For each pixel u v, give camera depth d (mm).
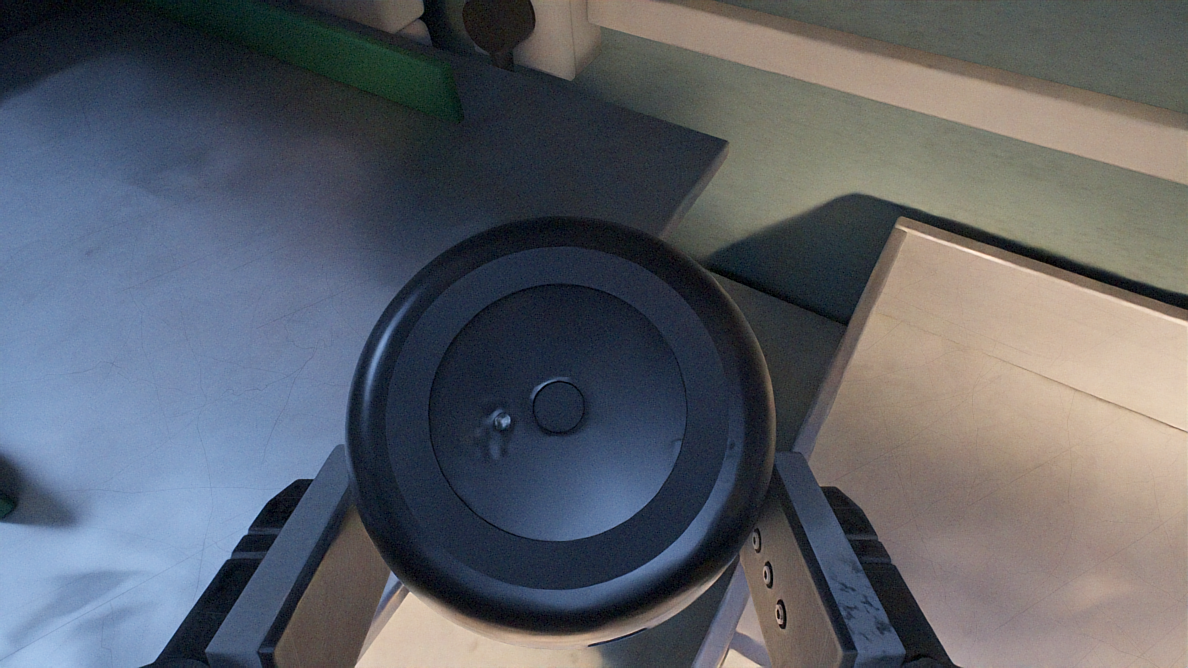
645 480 72
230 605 69
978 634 274
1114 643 270
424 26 383
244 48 347
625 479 72
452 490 70
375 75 300
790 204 431
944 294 343
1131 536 296
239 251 252
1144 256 331
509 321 76
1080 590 283
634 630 71
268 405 208
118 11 379
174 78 331
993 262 313
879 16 313
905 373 354
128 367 220
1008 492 311
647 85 421
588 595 68
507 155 281
